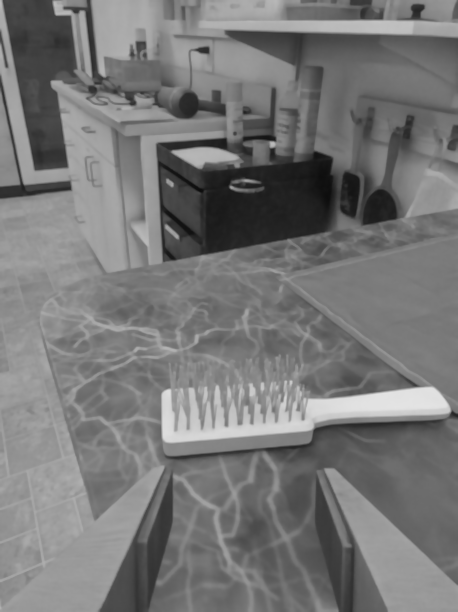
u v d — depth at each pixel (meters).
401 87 1.041
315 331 0.308
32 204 3.315
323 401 0.238
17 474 1.322
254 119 1.481
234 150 1.322
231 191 1.109
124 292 0.346
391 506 0.195
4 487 1.283
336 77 1.216
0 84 3.264
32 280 2.329
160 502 0.099
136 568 0.085
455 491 0.202
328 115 1.275
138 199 1.709
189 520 0.186
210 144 1.381
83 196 2.306
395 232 0.471
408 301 0.346
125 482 0.201
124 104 1.646
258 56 1.511
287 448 0.220
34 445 1.415
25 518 1.205
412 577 0.071
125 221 1.732
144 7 2.291
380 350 0.291
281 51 1.299
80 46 2.151
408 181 1.081
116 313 0.320
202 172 1.060
